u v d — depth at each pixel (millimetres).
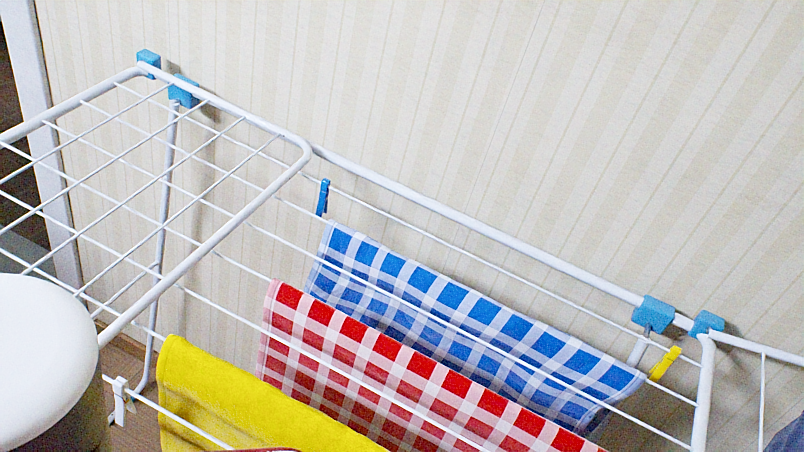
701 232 843
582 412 855
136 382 1621
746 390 955
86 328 262
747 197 794
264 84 1004
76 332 258
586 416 856
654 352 985
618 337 997
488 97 858
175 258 1368
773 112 728
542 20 774
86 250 1495
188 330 1511
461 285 831
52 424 239
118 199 1332
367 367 767
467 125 895
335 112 977
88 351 255
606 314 981
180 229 1304
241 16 950
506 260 1001
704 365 831
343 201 1075
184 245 1329
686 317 887
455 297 826
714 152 779
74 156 1311
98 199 1361
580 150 847
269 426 664
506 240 922
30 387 237
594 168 853
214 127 1101
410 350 739
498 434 738
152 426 1550
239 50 987
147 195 1285
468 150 917
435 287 831
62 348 251
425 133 931
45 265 1805
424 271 836
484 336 837
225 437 717
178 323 1512
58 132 1288
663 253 883
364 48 894
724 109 747
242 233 1231
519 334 819
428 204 943
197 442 756
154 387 1622
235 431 698
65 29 1117
